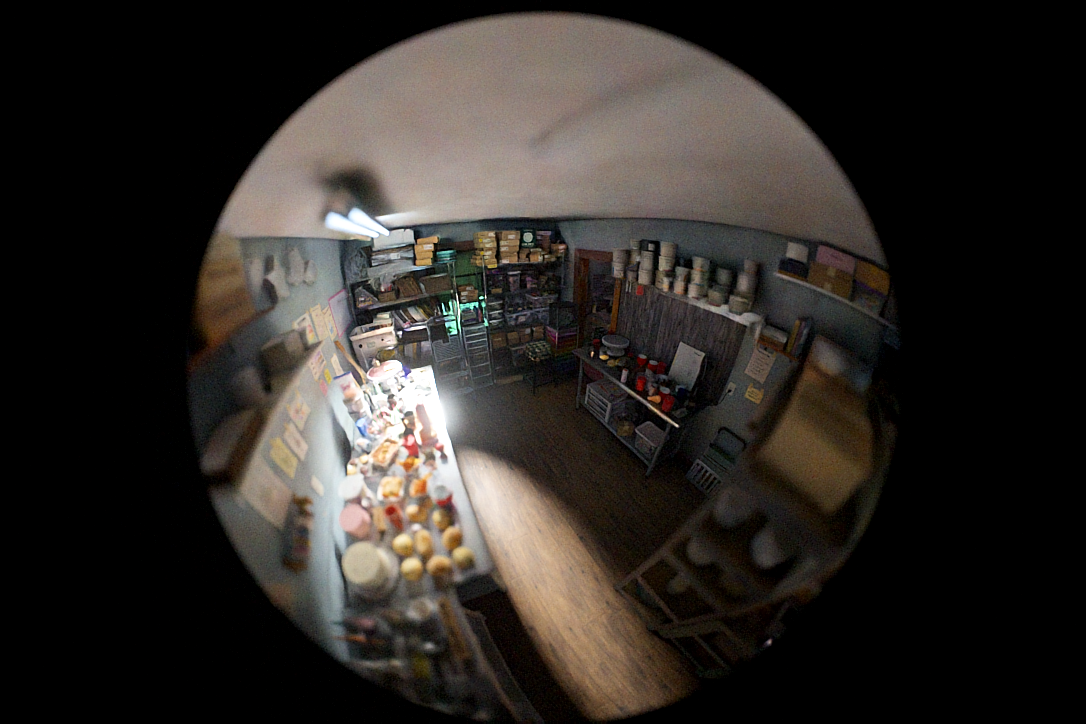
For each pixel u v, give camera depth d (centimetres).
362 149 34.2
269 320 75.8
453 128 37.0
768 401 78.3
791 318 117.8
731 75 10.0
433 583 75.9
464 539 97.3
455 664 45.3
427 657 45.4
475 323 328.0
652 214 176.3
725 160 40.2
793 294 111.9
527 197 138.0
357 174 48.3
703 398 200.1
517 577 145.9
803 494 37.8
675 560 77.7
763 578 42.7
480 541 97.3
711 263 165.0
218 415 34.6
